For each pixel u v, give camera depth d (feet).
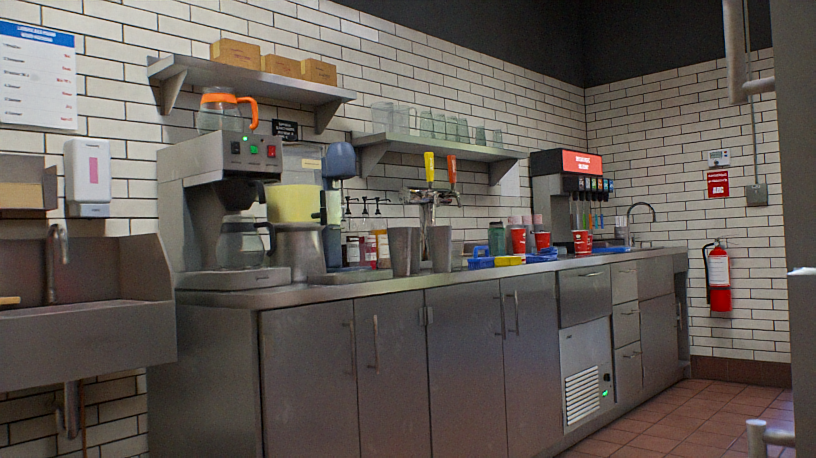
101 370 4.981
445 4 10.790
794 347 2.490
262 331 5.027
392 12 9.732
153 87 6.726
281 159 6.044
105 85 6.339
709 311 12.915
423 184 10.108
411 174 9.892
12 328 4.520
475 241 11.130
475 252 7.781
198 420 5.668
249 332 5.032
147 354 5.273
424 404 6.482
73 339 4.833
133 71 6.569
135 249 6.003
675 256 12.577
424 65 10.276
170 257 6.312
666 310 12.021
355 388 5.757
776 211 12.012
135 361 5.192
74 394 5.349
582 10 14.778
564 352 8.909
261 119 7.788
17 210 5.533
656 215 13.652
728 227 12.625
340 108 8.800
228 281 5.524
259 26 7.817
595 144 14.628
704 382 12.737
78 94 6.145
